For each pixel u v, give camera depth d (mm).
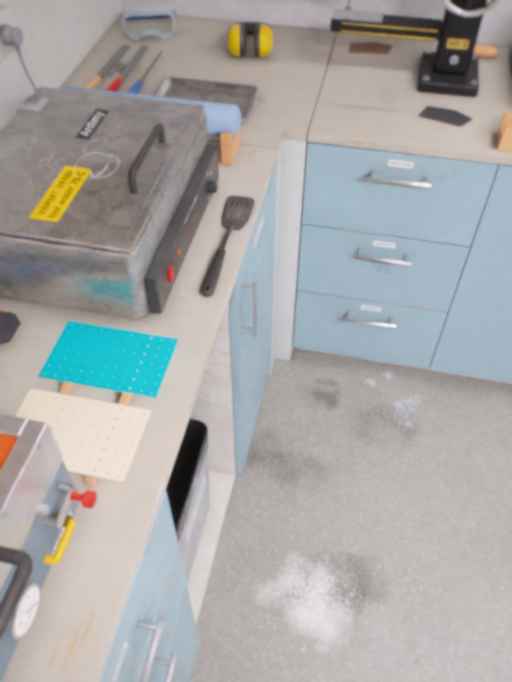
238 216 1315
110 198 1074
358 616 1639
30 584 743
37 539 766
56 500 802
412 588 1686
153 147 1175
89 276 1049
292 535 1781
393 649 1588
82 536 863
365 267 1797
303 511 1828
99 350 1053
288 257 1833
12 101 1473
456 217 1609
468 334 1910
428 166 1518
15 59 1459
